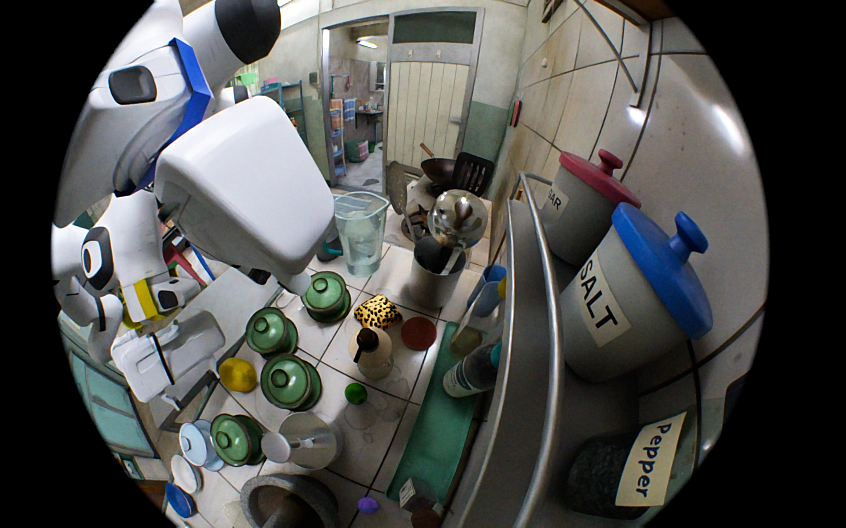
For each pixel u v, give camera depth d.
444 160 1.043
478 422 0.288
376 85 3.046
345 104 2.482
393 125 1.628
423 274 0.393
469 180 0.372
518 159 0.693
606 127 0.150
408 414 0.300
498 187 1.083
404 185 0.365
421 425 0.283
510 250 0.148
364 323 0.401
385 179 2.084
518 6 0.550
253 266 0.084
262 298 0.634
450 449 0.248
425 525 0.080
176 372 0.114
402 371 0.361
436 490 0.185
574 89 0.224
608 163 0.093
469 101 1.171
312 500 0.105
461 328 0.320
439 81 1.170
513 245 0.148
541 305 0.110
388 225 0.778
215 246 0.086
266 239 0.053
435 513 0.095
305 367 0.285
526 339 0.093
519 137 0.731
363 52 2.243
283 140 0.056
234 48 0.061
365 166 3.048
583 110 0.205
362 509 0.134
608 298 0.058
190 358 0.146
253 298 0.626
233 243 0.068
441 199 0.247
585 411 0.059
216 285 0.628
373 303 0.415
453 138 1.440
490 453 0.053
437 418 0.294
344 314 0.416
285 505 0.088
